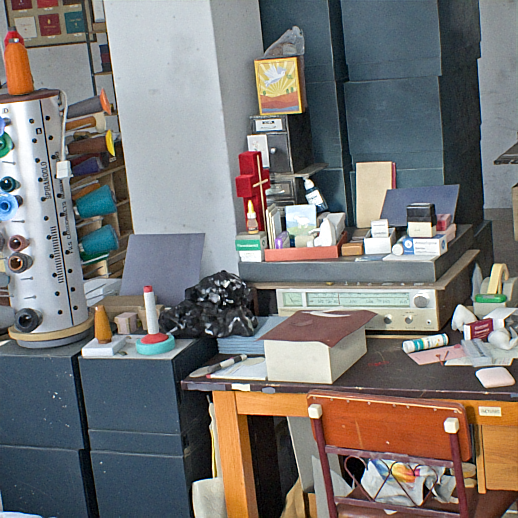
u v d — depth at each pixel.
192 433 3.352
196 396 3.376
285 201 3.769
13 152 3.335
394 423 2.904
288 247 3.655
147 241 3.888
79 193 3.547
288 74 3.670
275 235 3.611
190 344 3.355
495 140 8.168
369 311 3.292
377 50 3.795
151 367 3.274
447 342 3.287
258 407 3.203
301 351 3.108
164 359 3.253
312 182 3.780
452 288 3.522
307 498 3.578
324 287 3.479
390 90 3.806
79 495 3.466
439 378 3.041
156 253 3.860
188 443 3.335
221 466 3.320
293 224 3.727
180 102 3.738
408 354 3.248
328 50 3.930
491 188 8.260
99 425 3.389
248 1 3.875
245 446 3.279
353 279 3.475
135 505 3.398
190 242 3.824
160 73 3.740
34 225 3.381
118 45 3.773
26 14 10.081
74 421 3.416
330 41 3.920
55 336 3.437
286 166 3.739
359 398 2.927
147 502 3.379
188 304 3.408
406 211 3.706
